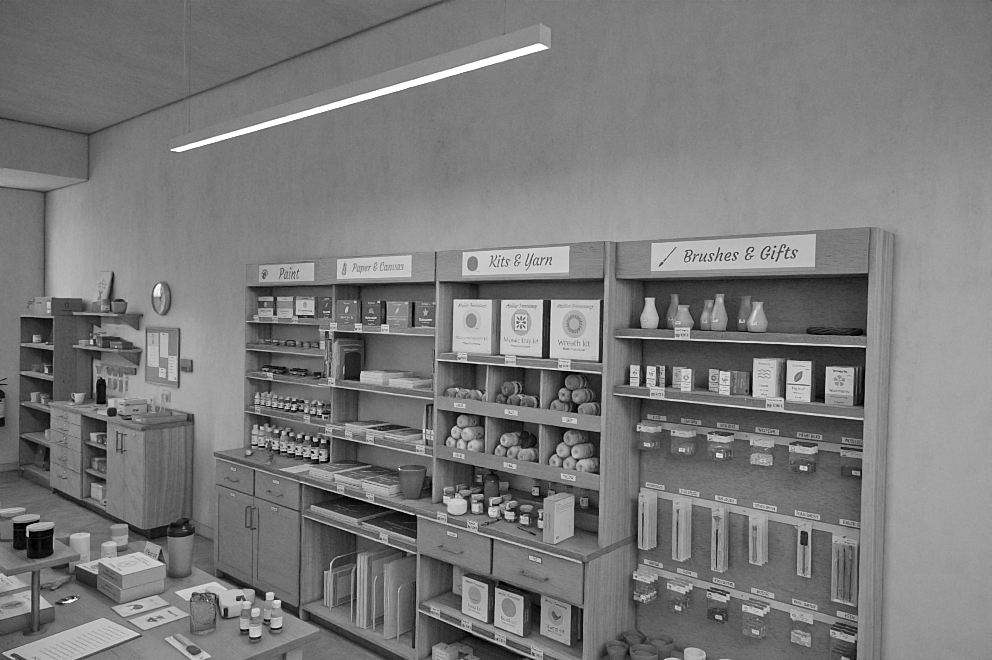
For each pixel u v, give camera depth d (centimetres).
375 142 436.4
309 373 480.7
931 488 246.5
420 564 355.5
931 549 246.6
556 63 348.1
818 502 269.7
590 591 291.5
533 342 329.4
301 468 436.8
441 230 399.9
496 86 373.1
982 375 236.9
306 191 483.2
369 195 440.4
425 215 408.2
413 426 414.5
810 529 268.9
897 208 252.8
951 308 242.4
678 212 306.8
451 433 360.0
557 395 327.8
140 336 650.9
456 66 239.8
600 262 296.1
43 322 774.8
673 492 308.1
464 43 387.8
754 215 285.6
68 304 718.8
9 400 788.2
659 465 312.4
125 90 576.2
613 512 303.2
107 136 695.7
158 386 628.0
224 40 464.4
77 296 747.8
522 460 325.7
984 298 236.4
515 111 364.9
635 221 320.4
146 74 535.6
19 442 762.2
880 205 256.2
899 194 252.3
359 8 411.1
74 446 649.6
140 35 459.3
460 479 375.6
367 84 270.0
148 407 637.4
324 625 414.5
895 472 253.6
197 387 582.5
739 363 289.0
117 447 580.6
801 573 271.7
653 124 314.4
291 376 467.3
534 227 357.4
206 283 572.1
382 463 432.5
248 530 454.2
